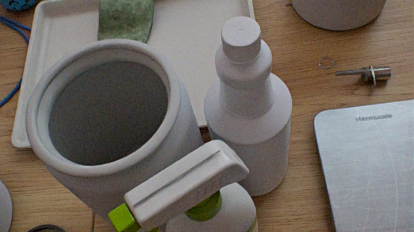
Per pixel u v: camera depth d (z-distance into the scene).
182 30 0.657
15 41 0.696
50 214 0.542
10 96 0.637
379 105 0.534
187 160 0.282
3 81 0.658
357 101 0.566
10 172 0.579
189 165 0.280
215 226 0.332
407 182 0.483
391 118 0.524
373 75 0.560
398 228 0.460
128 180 0.342
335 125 0.528
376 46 0.604
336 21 0.603
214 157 0.281
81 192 0.350
